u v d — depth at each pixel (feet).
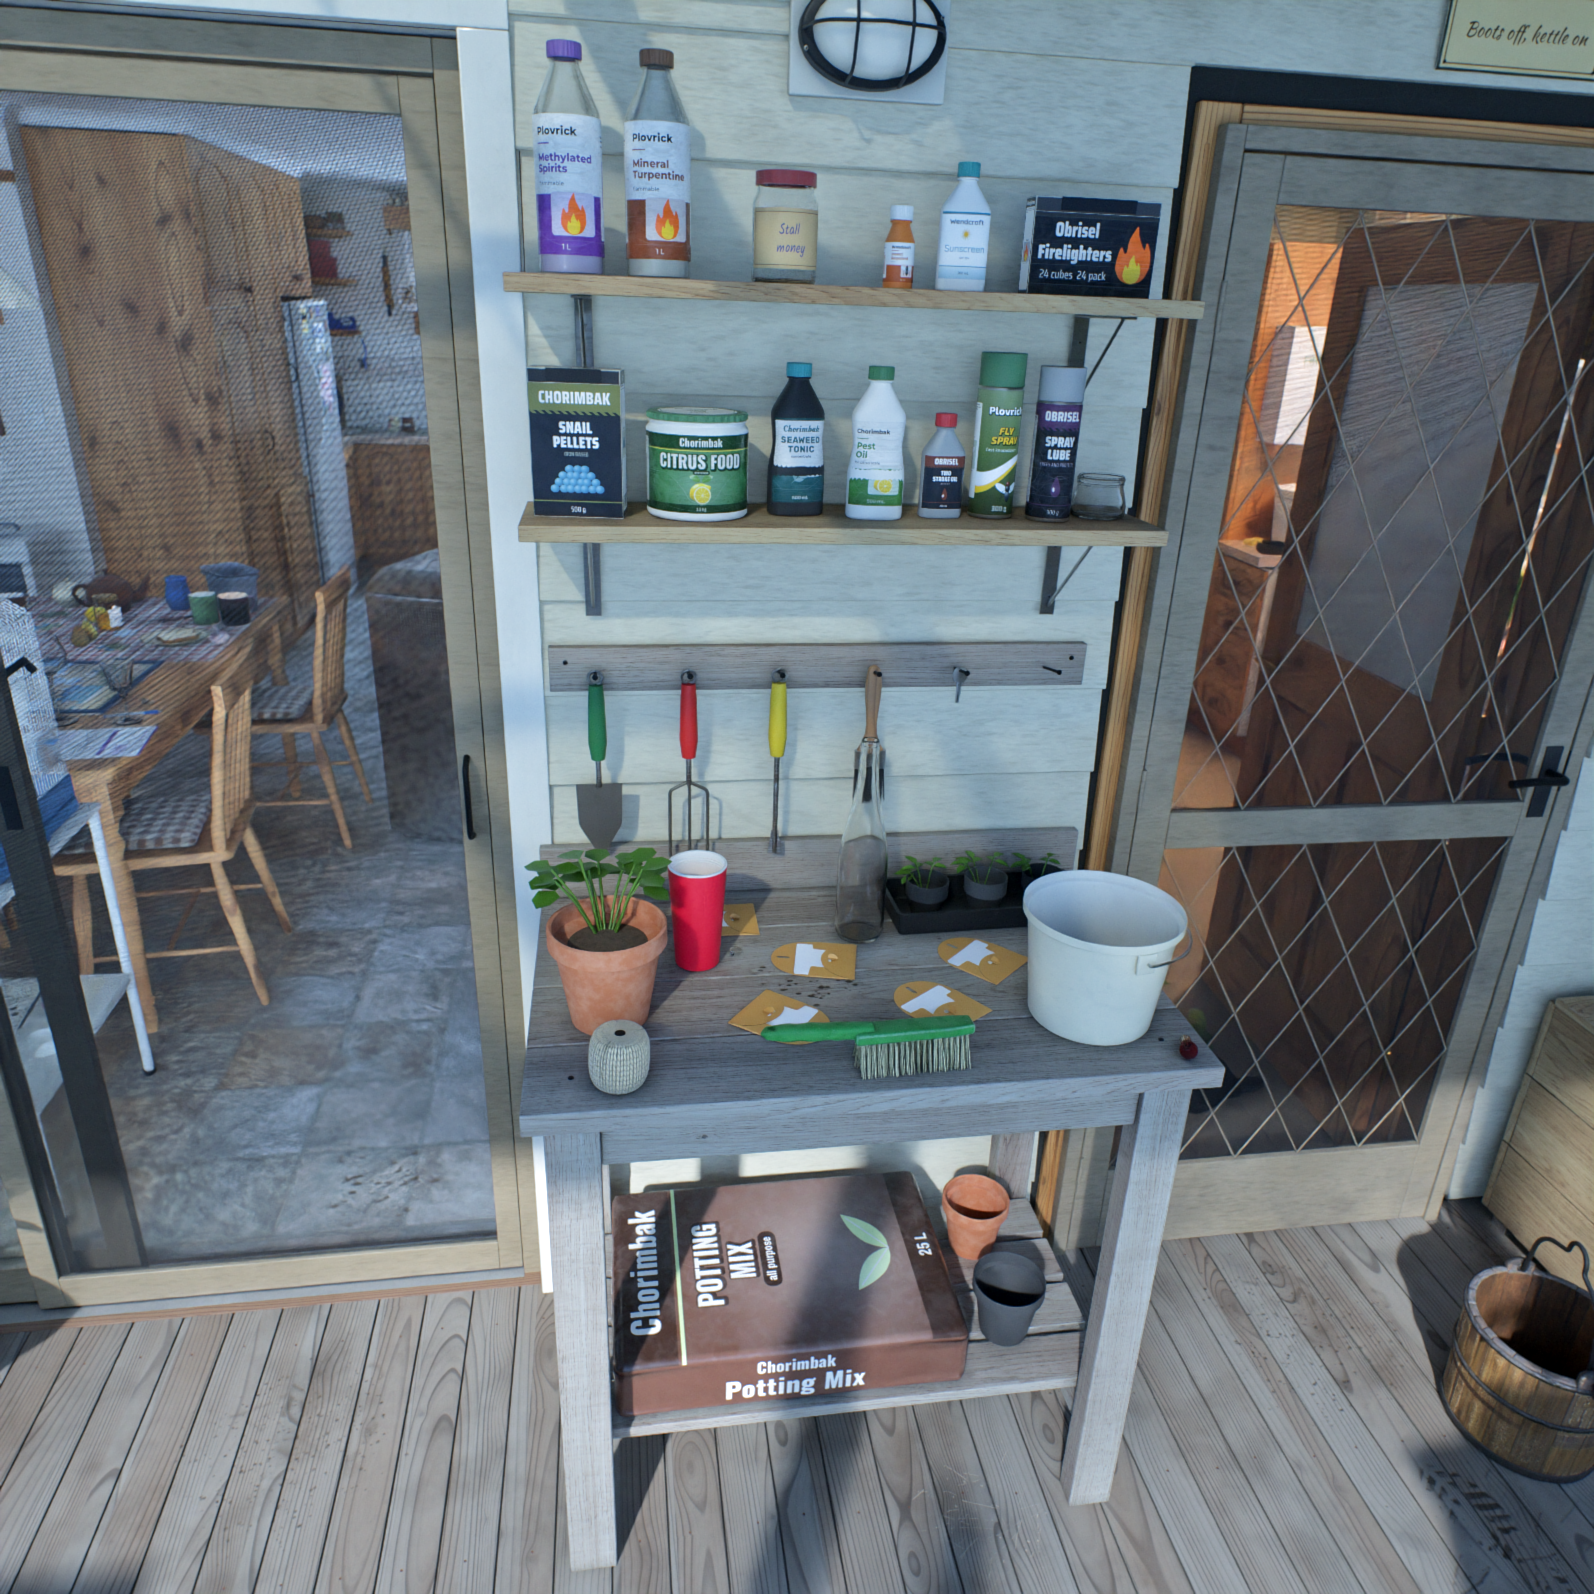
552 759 6.041
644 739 6.087
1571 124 5.645
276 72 4.867
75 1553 5.787
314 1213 7.178
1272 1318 7.427
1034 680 6.200
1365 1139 7.921
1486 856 7.161
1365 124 5.442
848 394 5.543
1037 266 5.079
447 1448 6.384
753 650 5.892
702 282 4.646
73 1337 6.963
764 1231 6.502
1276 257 15.434
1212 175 5.386
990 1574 5.856
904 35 4.717
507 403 5.306
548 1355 6.968
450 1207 8.061
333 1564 5.783
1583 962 7.703
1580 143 5.631
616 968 4.871
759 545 5.786
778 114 5.053
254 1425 6.470
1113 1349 5.772
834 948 5.842
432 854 13.089
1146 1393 6.876
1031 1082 4.916
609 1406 5.388
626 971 4.931
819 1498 6.196
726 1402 5.840
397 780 13.099
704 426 4.981
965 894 6.444
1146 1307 5.691
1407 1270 7.847
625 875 6.266
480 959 6.641
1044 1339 6.329
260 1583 5.685
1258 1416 6.759
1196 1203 7.878
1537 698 6.764
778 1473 6.320
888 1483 6.290
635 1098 4.713
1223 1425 6.695
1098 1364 5.798
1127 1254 5.527
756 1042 5.100
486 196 4.972
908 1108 4.866
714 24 4.873
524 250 5.151
